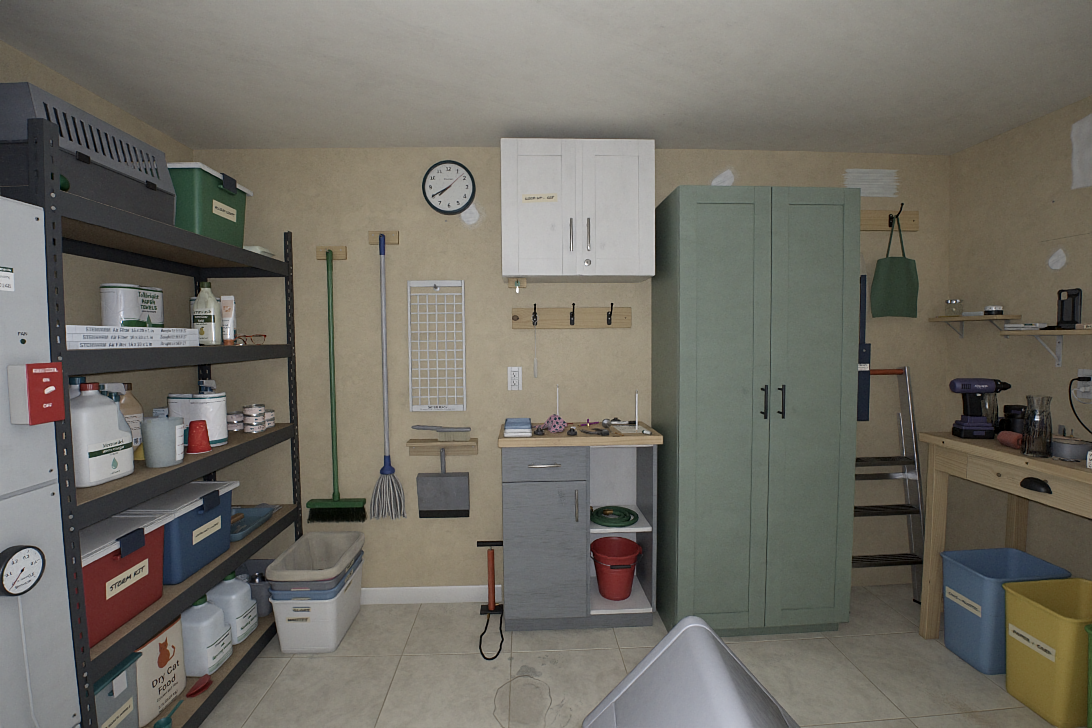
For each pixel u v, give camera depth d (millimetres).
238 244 1885
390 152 2255
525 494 2023
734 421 1951
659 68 1605
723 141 2218
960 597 1853
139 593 1351
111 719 1246
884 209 2362
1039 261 1944
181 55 1473
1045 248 1918
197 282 2249
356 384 2302
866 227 2343
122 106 1781
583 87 1729
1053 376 1896
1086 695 1476
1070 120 1803
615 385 2351
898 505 2299
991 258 2158
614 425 2246
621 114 1944
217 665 1713
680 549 1960
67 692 974
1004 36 1394
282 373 2285
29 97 1097
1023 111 1873
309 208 2253
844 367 1951
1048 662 1516
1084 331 1641
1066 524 1844
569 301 2323
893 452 2425
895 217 2304
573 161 2015
